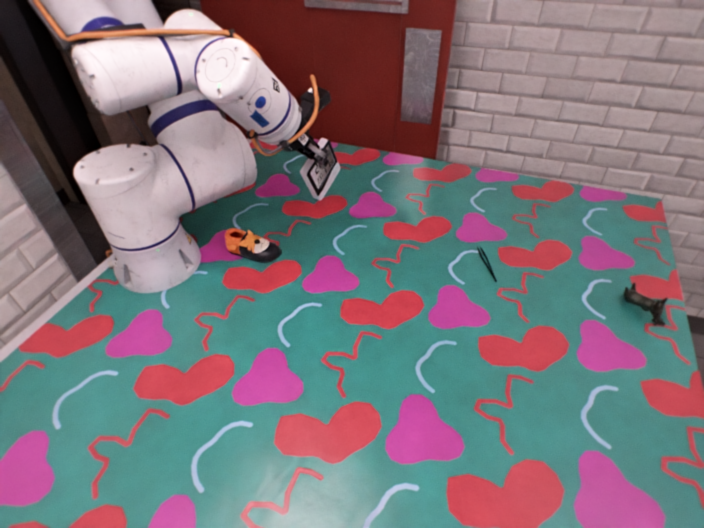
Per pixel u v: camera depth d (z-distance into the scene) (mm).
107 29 669
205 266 1073
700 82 1376
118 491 695
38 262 1055
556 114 1572
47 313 973
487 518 660
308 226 1183
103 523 662
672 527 648
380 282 1025
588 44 1402
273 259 1082
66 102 2686
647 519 656
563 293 991
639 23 1326
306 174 930
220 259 1091
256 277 1043
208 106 974
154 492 693
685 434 750
